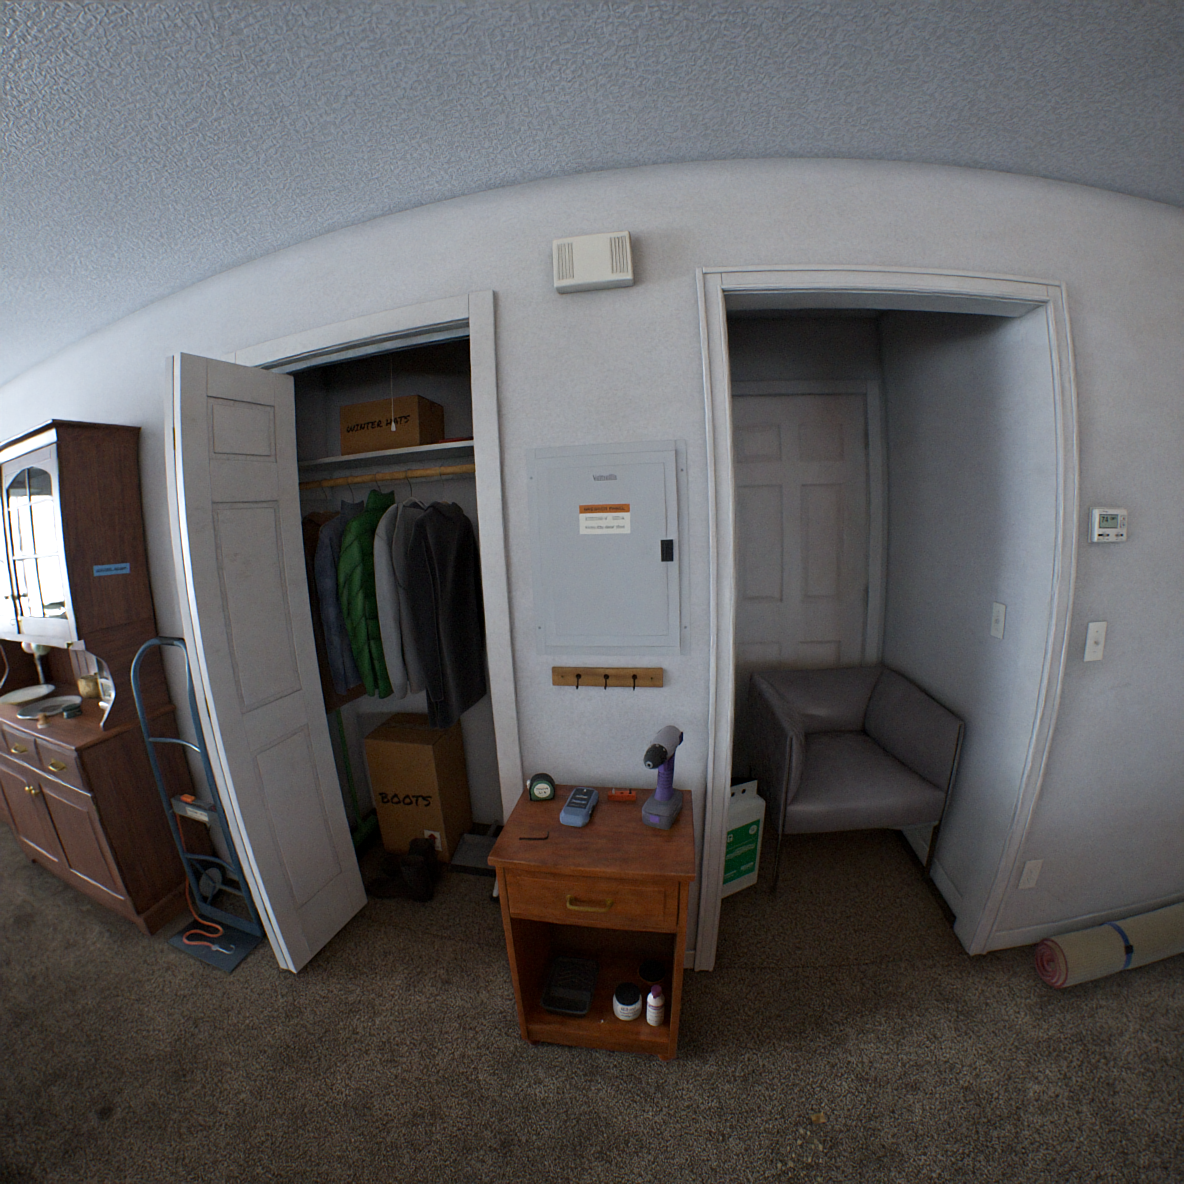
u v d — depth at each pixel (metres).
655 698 1.304
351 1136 0.827
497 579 1.325
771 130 0.937
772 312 2.155
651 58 0.740
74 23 0.396
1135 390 0.921
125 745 1.439
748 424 2.326
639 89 0.830
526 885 1.024
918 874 1.644
